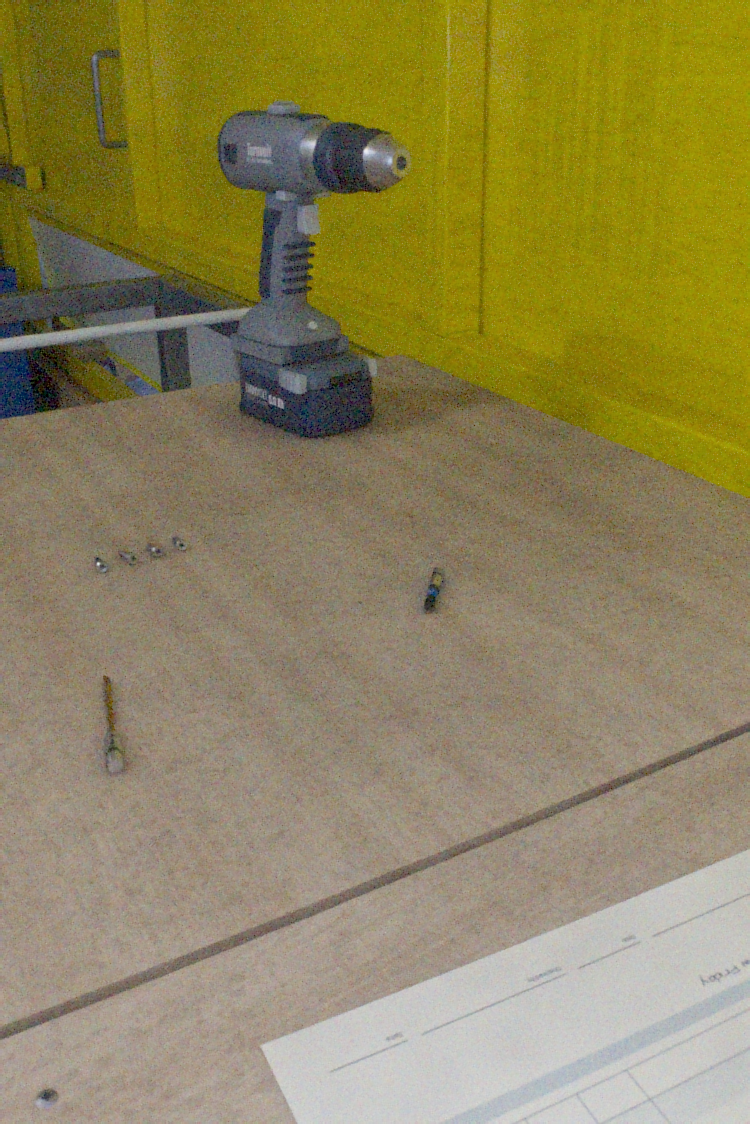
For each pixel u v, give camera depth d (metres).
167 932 0.379
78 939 0.376
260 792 0.453
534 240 1.076
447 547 0.679
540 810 0.440
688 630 0.577
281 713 0.508
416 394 0.992
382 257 1.347
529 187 1.063
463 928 0.380
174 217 1.975
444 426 0.904
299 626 0.586
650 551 0.671
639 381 0.989
